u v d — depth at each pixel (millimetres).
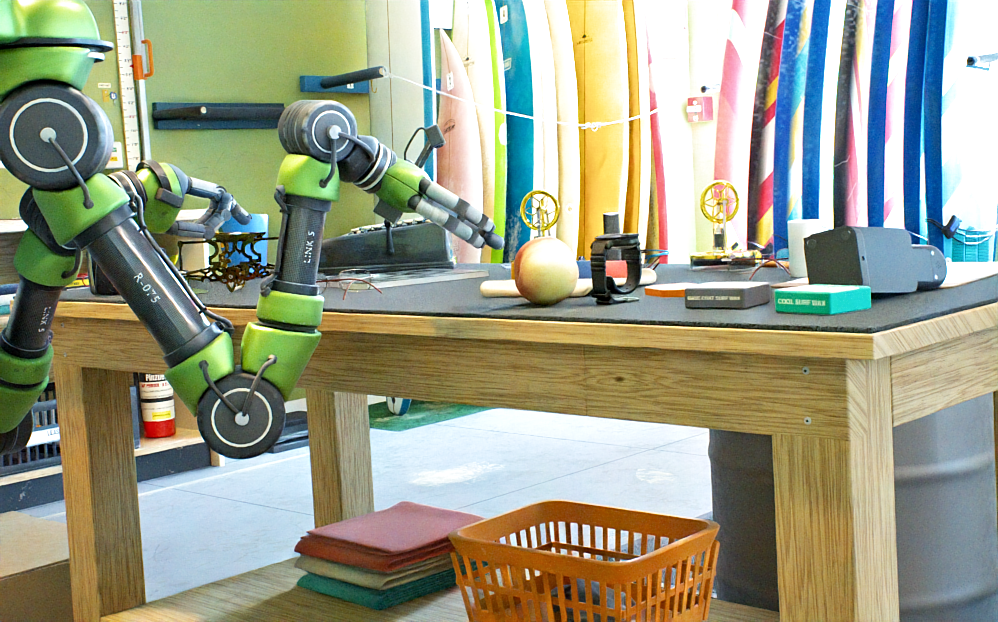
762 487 2216
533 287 1629
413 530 2411
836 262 1484
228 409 1584
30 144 1508
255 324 1622
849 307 1401
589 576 1959
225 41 5418
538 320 1546
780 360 1380
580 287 1735
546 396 1597
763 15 6949
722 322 1380
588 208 6564
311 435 2746
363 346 1805
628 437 4948
